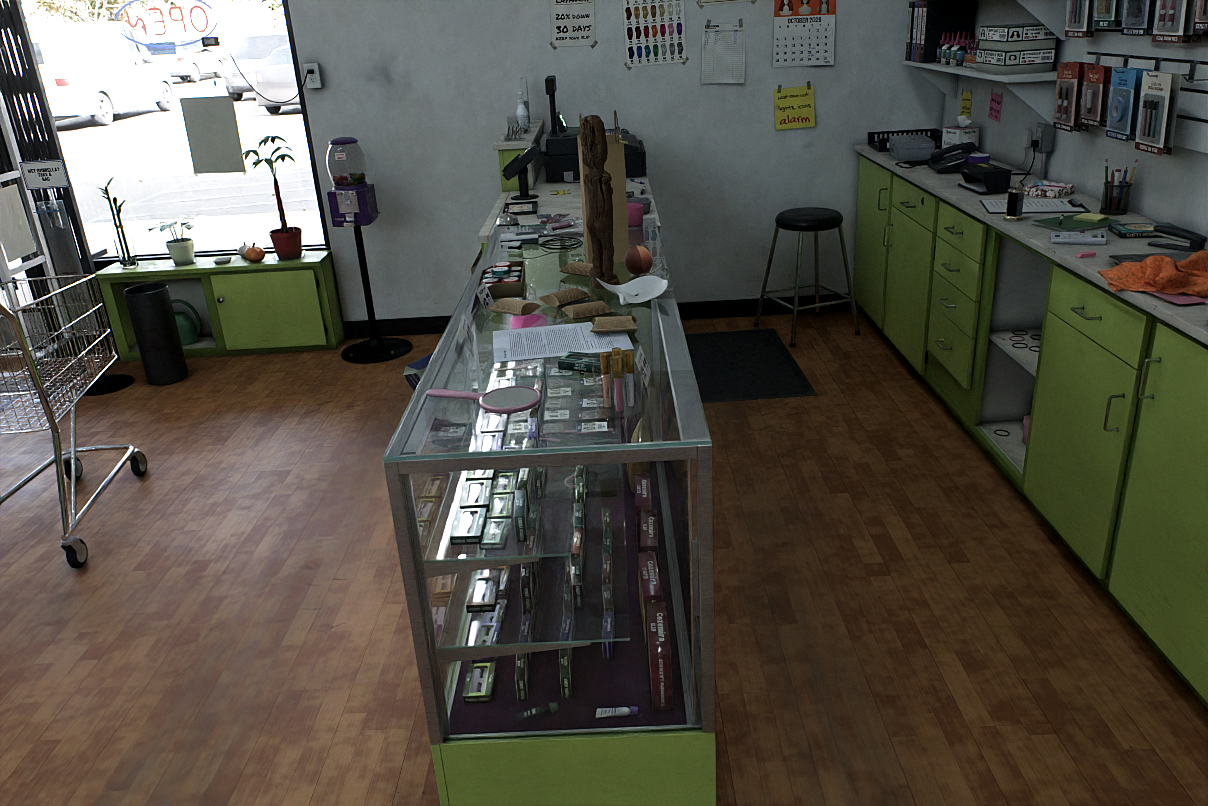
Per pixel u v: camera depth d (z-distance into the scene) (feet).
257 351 16.621
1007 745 7.014
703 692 5.697
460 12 14.963
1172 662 7.281
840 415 12.701
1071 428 8.723
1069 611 8.459
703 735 5.830
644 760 5.911
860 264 15.925
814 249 16.060
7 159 15.415
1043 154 11.851
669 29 15.038
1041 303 10.812
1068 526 8.886
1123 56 10.004
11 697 8.228
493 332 6.968
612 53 15.195
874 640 8.244
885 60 15.219
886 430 12.180
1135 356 7.575
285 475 12.010
